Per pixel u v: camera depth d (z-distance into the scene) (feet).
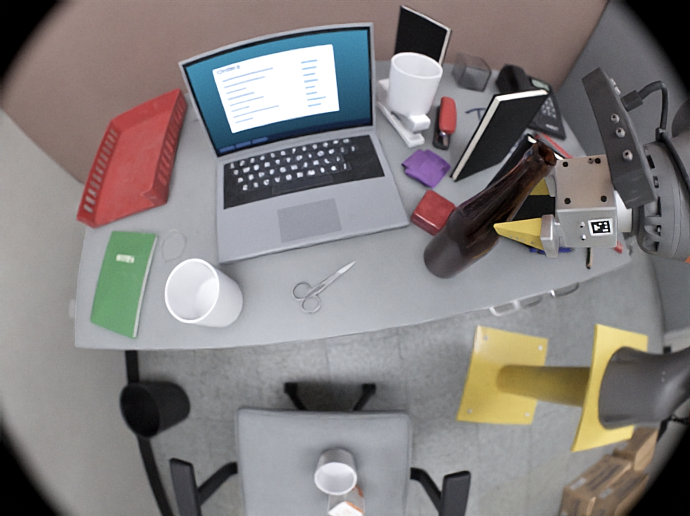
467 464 2.924
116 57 1.286
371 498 1.667
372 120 1.595
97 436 1.971
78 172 2.333
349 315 1.345
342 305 1.361
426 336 3.586
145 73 1.596
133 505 1.855
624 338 1.412
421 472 1.845
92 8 0.702
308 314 1.349
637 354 1.138
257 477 1.739
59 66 0.971
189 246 1.475
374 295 1.375
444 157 1.654
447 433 3.119
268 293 1.384
